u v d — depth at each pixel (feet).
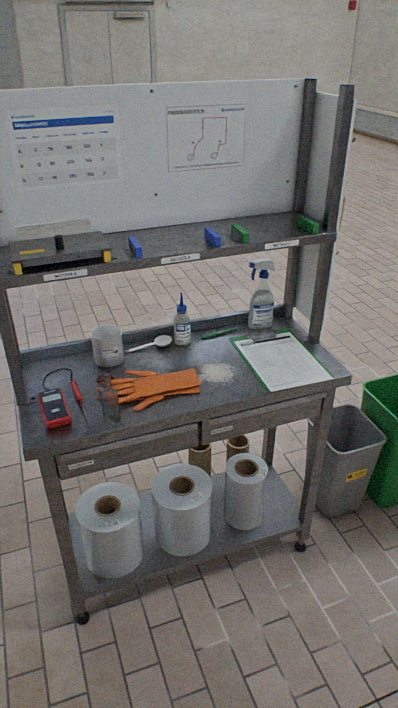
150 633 5.924
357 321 12.212
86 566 6.054
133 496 5.886
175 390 4.979
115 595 6.330
